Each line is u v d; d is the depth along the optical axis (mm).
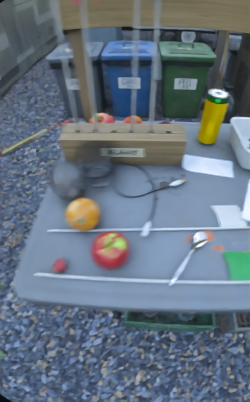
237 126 636
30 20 2840
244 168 574
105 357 889
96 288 384
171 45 1743
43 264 413
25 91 2596
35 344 911
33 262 416
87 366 863
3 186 1544
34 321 976
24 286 385
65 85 1832
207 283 383
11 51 2561
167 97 1905
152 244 439
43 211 495
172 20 454
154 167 584
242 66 1891
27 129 2015
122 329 965
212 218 477
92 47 1741
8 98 2513
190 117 2072
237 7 413
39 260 418
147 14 446
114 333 949
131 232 457
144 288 384
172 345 912
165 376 838
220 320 951
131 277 397
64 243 442
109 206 502
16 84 2792
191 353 892
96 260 377
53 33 3745
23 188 1538
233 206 496
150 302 368
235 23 444
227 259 411
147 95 1901
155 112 2176
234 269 398
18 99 2437
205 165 586
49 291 380
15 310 1005
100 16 451
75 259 420
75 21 460
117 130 553
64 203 509
